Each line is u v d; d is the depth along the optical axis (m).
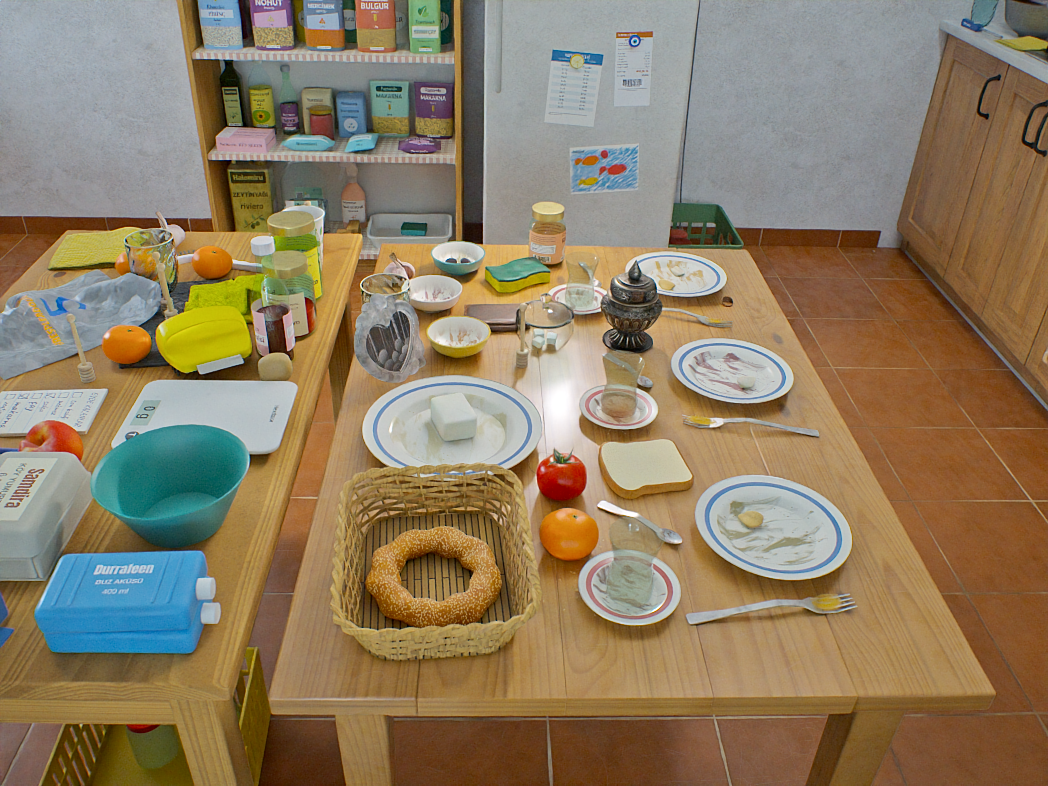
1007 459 2.494
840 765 1.064
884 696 0.913
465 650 0.924
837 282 3.408
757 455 1.248
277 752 1.660
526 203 2.795
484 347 1.472
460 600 0.958
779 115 3.389
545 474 1.134
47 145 3.375
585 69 2.574
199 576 0.915
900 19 3.206
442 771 1.639
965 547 2.186
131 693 0.878
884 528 1.127
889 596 1.029
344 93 3.202
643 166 2.739
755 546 1.086
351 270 1.658
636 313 1.427
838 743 1.062
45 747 1.650
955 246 3.143
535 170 2.737
